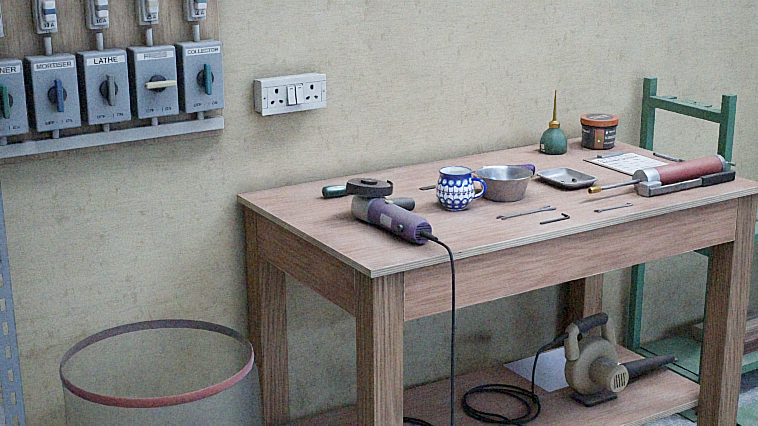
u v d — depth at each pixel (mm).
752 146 3892
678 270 3854
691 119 3705
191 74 2686
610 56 3455
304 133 2971
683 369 3598
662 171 2898
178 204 2835
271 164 2943
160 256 2845
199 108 2719
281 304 2950
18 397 2306
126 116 2629
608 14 3409
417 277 2455
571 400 3171
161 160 2783
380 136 3096
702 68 3672
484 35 3192
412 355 3345
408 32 3059
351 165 3071
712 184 2951
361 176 3052
